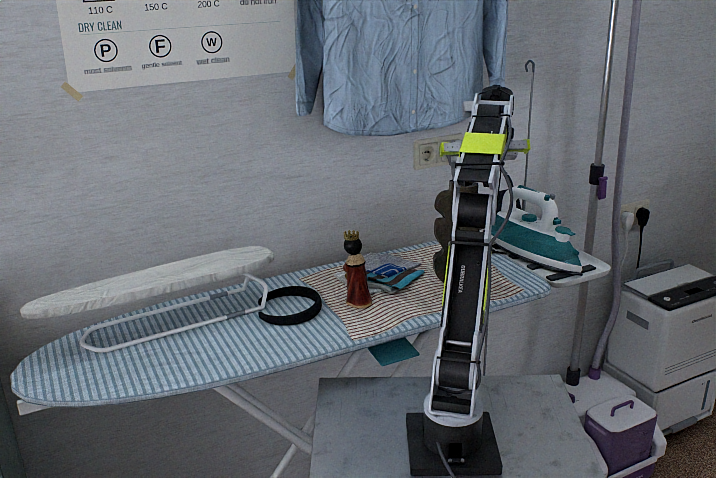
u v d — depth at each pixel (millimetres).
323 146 1742
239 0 1529
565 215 2196
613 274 2209
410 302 1494
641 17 2063
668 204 2402
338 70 1569
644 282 2293
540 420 1212
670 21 2121
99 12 1412
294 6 1590
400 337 1393
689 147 2352
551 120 2040
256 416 1477
